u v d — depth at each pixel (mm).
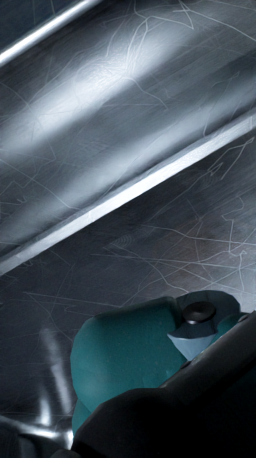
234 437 175
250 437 175
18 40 322
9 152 360
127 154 369
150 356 233
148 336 234
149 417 173
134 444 170
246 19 325
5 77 331
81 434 177
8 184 374
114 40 325
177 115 356
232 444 174
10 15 328
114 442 171
